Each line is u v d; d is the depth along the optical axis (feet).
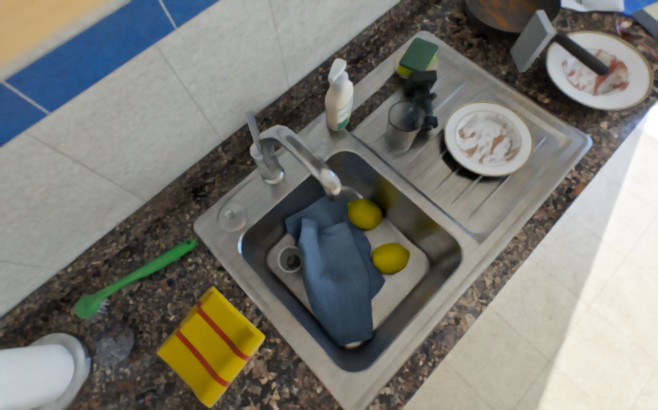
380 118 2.349
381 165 2.192
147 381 1.796
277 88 2.179
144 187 1.916
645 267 4.685
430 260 2.478
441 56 2.509
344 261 2.494
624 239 4.840
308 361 1.782
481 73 2.424
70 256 1.870
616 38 2.335
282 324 1.859
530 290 4.647
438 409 4.185
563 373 4.262
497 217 2.046
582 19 2.574
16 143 1.242
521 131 2.187
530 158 2.181
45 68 1.137
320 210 2.655
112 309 1.944
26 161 1.316
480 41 2.543
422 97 2.144
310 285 2.293
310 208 2.602
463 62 2.468
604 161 2.134
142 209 1.989
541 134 2.242
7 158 1.256
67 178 1.505
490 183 2.131
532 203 2.045
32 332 1.919
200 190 2.197
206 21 1.462
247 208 2.126
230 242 2.050
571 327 4.452
